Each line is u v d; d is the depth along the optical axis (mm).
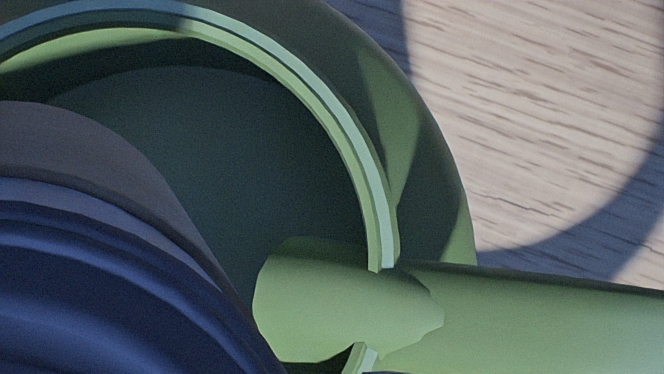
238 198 432
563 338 269
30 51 380
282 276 295
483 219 437
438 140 319
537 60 442
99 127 235
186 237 187
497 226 437
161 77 435
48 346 152
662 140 440
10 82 395
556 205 438
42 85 416
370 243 289
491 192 437
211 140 434
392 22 442
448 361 279
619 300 267
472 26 442
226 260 431
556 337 269
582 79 441
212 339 163
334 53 311
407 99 317
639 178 439
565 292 271
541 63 442
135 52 416
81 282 157
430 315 281
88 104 434
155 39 403
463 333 278
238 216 432
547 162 439
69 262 159
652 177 439
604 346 266
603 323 267
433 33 442
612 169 439
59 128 218
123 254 162
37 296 153
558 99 441
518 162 439
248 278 430
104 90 435
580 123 440
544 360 270
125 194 186
